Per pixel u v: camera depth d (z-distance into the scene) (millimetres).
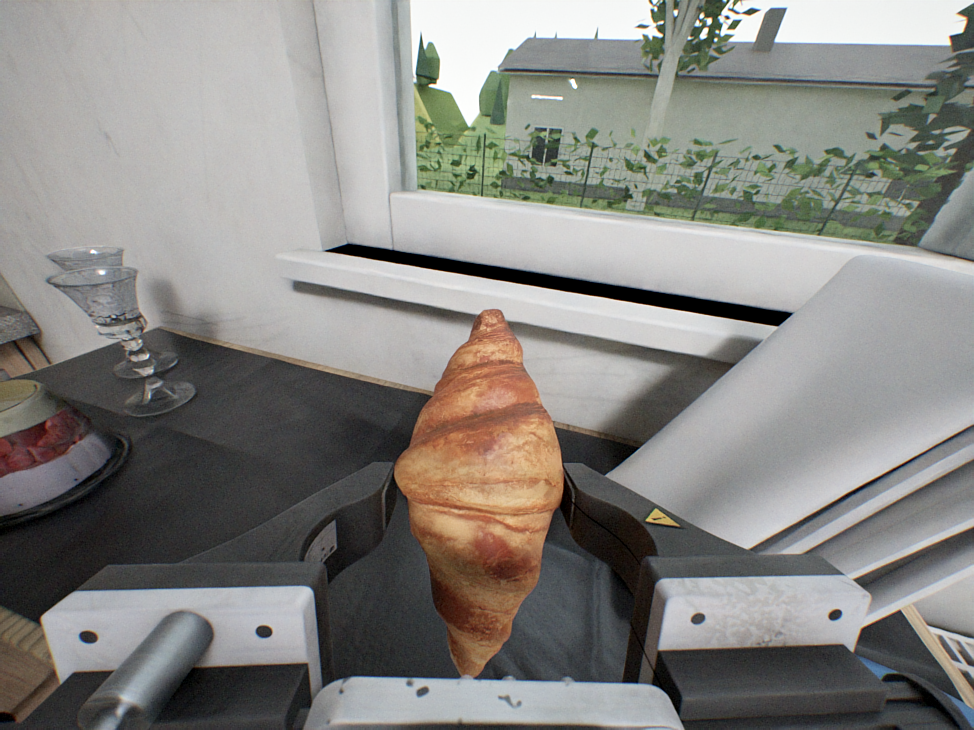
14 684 692
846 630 69
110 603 59
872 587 152
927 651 218
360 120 326
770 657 67
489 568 111
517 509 113
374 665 191
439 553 115
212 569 67
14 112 384
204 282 433
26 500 242
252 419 348
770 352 212
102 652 59
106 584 62
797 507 166
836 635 70
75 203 427
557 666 196
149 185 382
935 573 137
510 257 350
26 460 239
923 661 213
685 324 267
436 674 190
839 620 69
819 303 201
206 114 323
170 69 312
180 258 424
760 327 274
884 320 172
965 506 129
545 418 126
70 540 235
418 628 208
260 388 392
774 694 61
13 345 599
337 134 338
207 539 243
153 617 58
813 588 68
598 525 115
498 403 124
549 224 324
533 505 115
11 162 423
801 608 67
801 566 73
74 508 255
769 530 174
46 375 382
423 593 224
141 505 261
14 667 687
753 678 63
